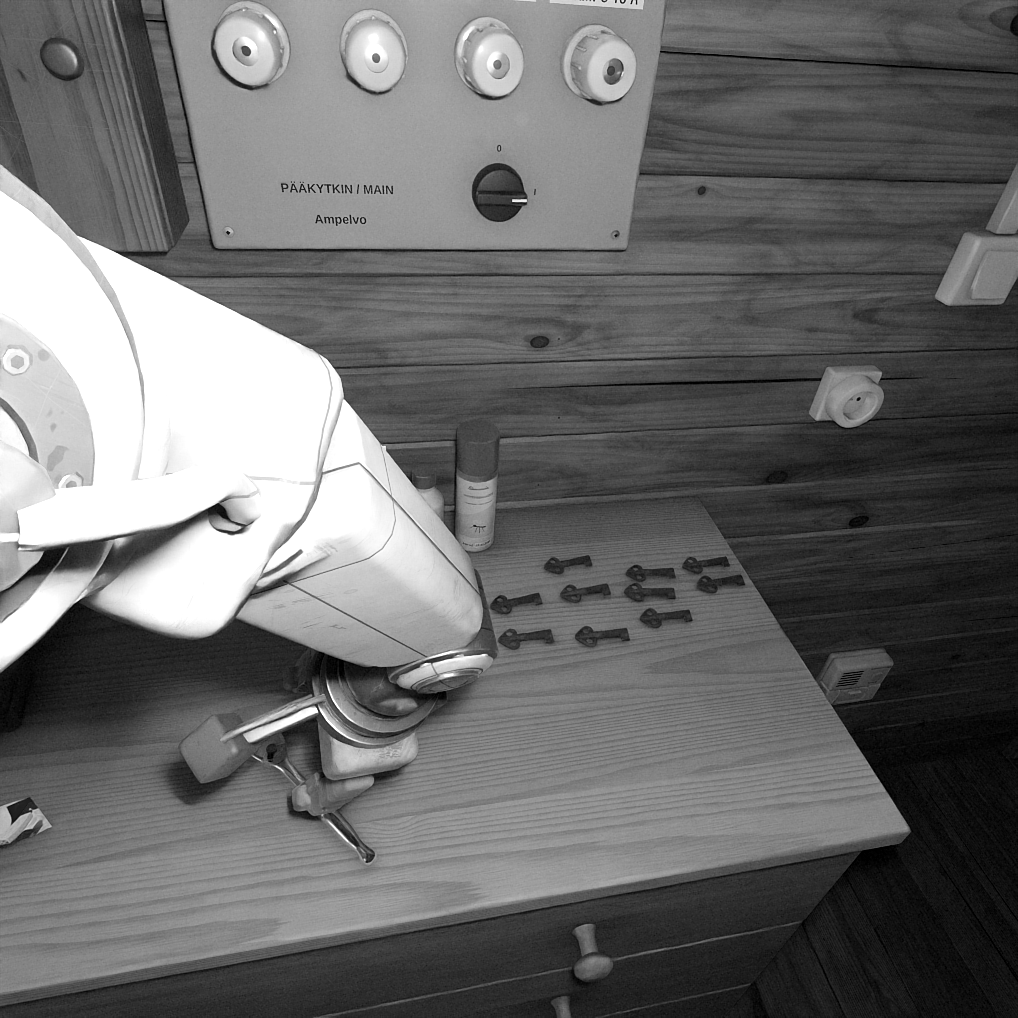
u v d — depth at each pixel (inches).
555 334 28.64
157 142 20.14
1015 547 44.33
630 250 26.96
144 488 2.93
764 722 25.07
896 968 49.58
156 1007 20.87
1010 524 42.69
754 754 24.00
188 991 20.56
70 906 18.89
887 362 32.85
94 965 17.85
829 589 43.42
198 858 20.09
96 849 20.11
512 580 30.02
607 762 23.39
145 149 19.11
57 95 17.89
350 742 13.77
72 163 18.89
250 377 4.66
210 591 4.98
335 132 20.97
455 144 21.79
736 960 29.37
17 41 17.08
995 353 33.82
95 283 3.13
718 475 35.43
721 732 24.62
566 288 27.45
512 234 23.91
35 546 2.58
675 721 24.86
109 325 3.20
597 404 31.24
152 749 22.69
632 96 21.88
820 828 22.04
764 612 29.48
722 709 25.40
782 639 28.32
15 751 22.33
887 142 26.17
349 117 20.79
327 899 19.45
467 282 26.54
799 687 26.43
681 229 26.81
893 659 50.29
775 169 26.02
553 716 24.69
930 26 23.89
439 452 31.28
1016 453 38.66
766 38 23.17
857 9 23.14
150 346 3.83
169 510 3.01
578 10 20.17
